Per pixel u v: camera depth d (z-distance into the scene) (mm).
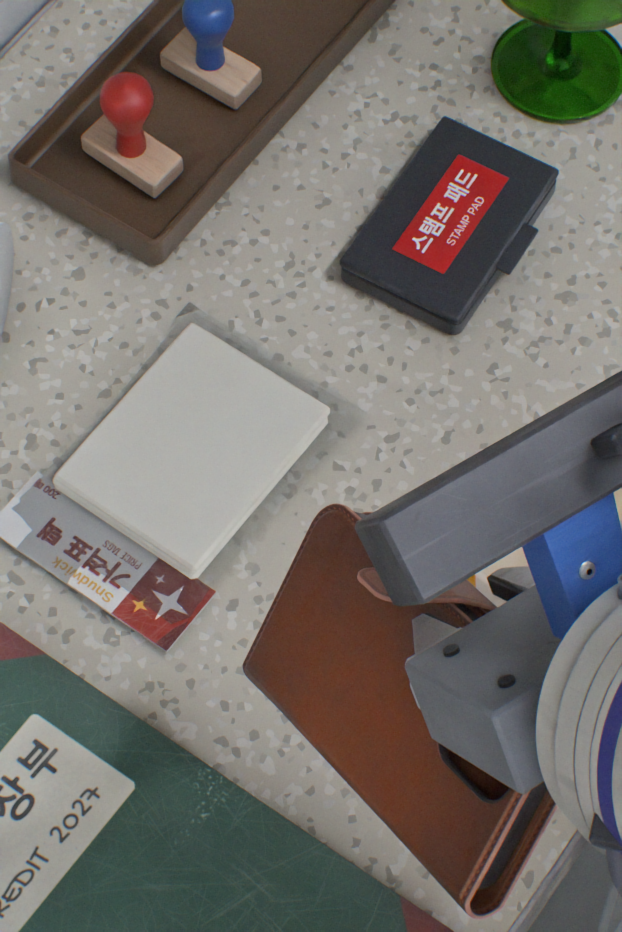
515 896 1086
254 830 1084
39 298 1250
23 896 1068
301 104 1308
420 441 1206
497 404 1217
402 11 1346
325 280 1255
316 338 1237
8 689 1119
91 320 1243
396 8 1347
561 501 774
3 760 1101
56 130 1297
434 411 1215
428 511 760
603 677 742
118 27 1341
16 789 1094
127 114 1231
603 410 781
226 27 1266
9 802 1091
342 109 1311
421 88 1318
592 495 777
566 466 776
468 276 1234
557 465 775
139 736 1107
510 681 807
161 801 1091
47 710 1114
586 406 779
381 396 1219
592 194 1282
